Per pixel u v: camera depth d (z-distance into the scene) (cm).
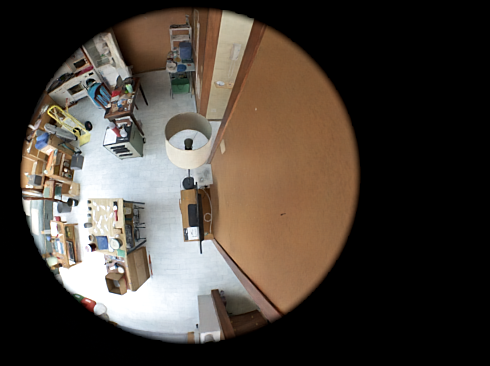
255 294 36.2
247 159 54.4
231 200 80.3
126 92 164.4
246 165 56.0
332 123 13.3
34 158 169.6
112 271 127.2
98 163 217.3
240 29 70.3
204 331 78.7
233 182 75.3
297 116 22.2
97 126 240.1
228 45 91.6
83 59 157.4
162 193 204.4
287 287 21.8
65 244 140.8
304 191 22.8
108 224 120.4
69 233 167.6
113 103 162.6
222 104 192.8
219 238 116.6
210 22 62.8
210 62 109.9
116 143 159.6
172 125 73.6
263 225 41.6
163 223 192.7
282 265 27.0
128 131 163.2
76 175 211.1
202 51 113.0
